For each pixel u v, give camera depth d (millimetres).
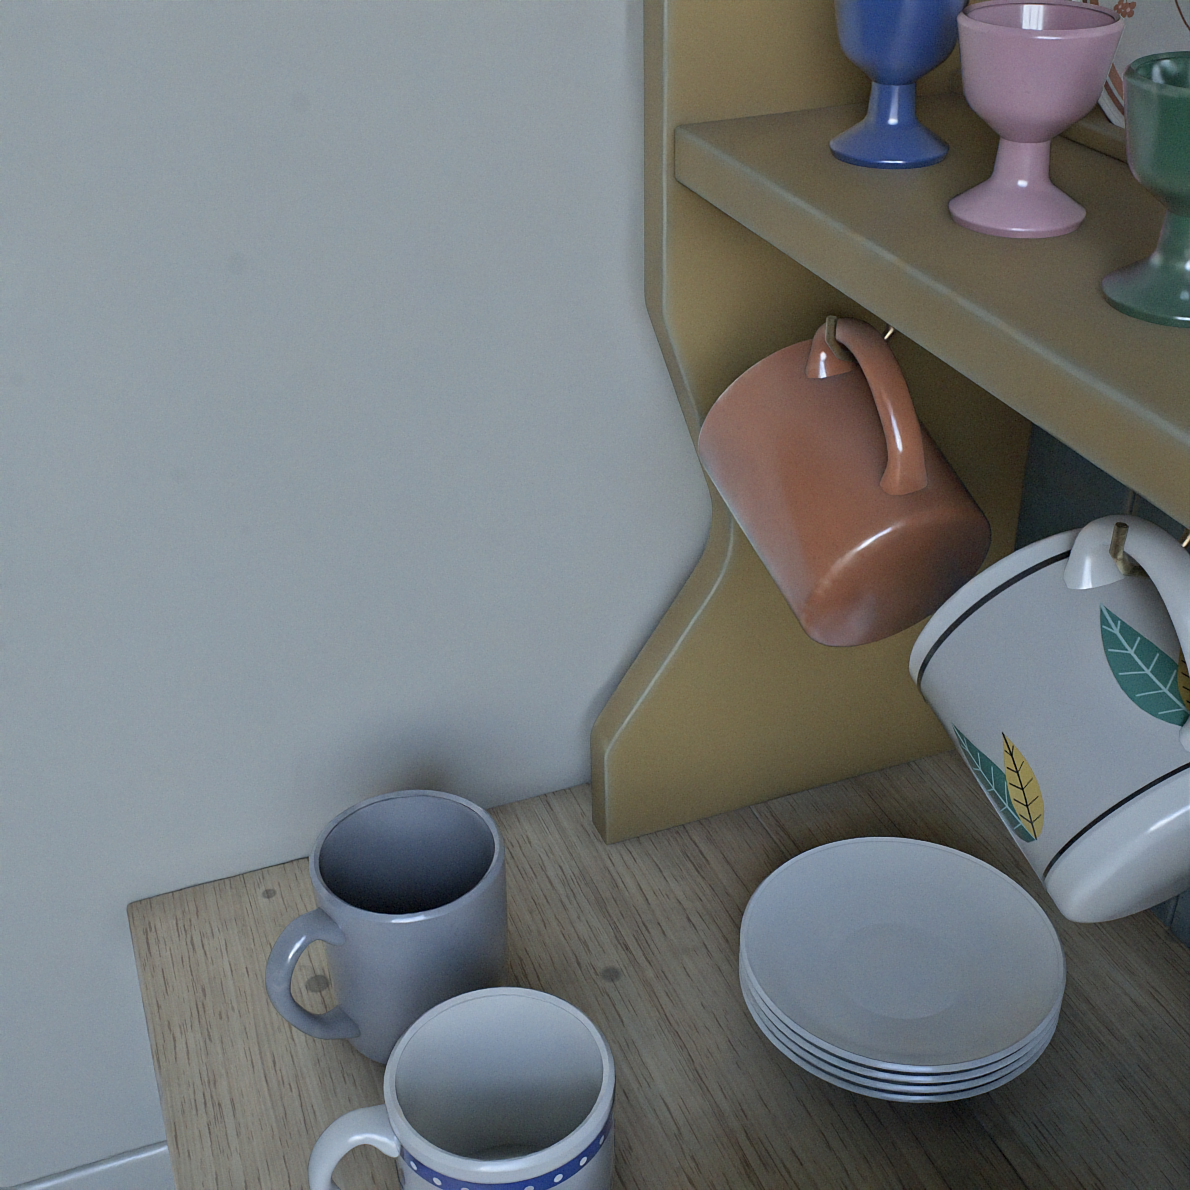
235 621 686
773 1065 648
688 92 583
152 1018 677
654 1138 618
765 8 578
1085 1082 637
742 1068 647
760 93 595
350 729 739
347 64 583
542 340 672
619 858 761
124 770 704
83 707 680
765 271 636
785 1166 605
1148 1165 601
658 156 598
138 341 607
